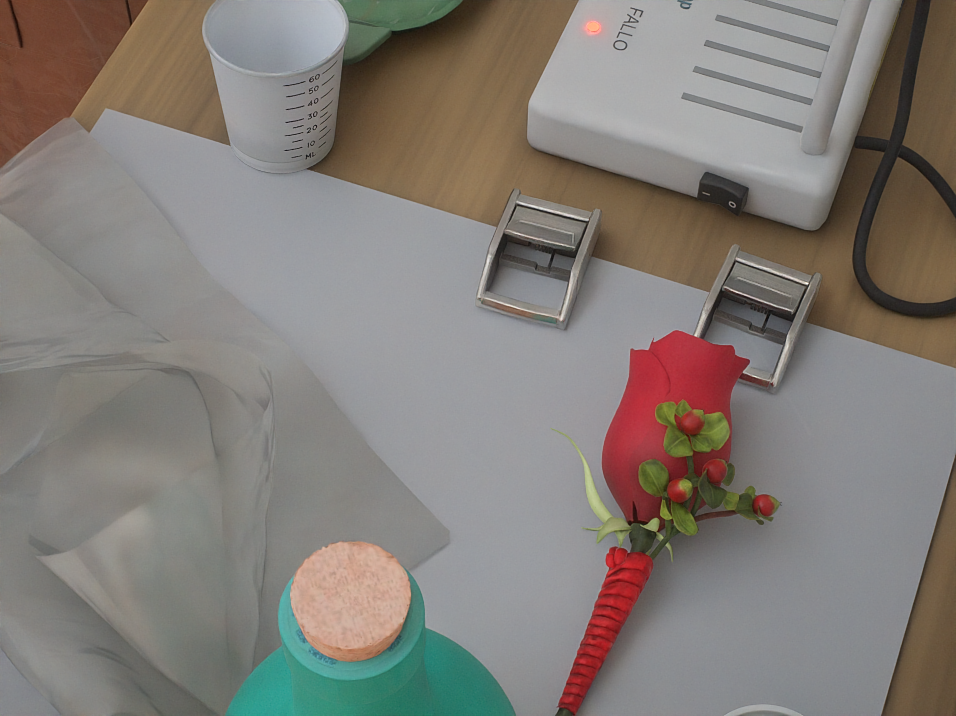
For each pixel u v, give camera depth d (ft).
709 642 1.936
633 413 1.950
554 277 2.192
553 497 2.031
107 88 2.371
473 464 2.054
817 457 2.061
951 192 2.246
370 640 1.348
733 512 1.944
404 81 2.379
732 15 2.312
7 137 5.716
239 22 2.249
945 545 2.010
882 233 2.247
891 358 2.135
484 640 1.936
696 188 2.238
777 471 2.051
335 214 2.247
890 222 2.257
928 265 2.221
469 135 2.329
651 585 1.972
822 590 1.970
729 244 2.236
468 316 2.165
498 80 2.381
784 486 2.040
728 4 2.322
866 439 2.074
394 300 2.177
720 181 2.200
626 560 1.916
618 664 1.921
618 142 2.225
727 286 2.123
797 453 2.064
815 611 1.956
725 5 2.321
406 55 2.404
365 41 2.346
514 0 2.460
